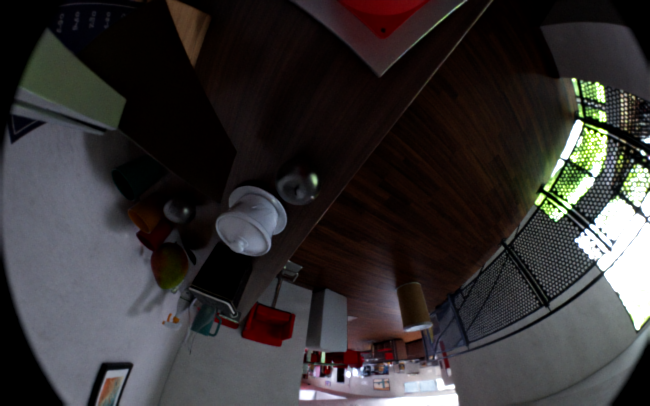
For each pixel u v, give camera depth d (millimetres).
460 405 1846
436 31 120
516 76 662
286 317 1389
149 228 362
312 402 4589
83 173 112
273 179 244
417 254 1791
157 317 497
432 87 825
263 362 1245
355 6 101
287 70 157
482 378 1939
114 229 218
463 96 826
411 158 1120
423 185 1247
